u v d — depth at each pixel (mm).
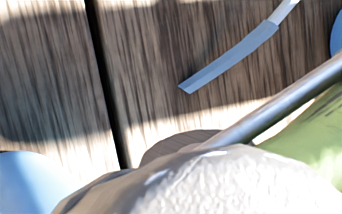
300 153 54
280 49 356
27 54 298
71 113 315
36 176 272
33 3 292
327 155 54
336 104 58
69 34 303
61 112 313
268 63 355
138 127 333
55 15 298
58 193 256
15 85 299
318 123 57
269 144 56
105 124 324
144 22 318
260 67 354
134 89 326
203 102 345
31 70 301
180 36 328
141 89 327
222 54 341
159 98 333
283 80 363
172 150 89
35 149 312
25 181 265
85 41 308
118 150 344
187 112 342
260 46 350
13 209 242
